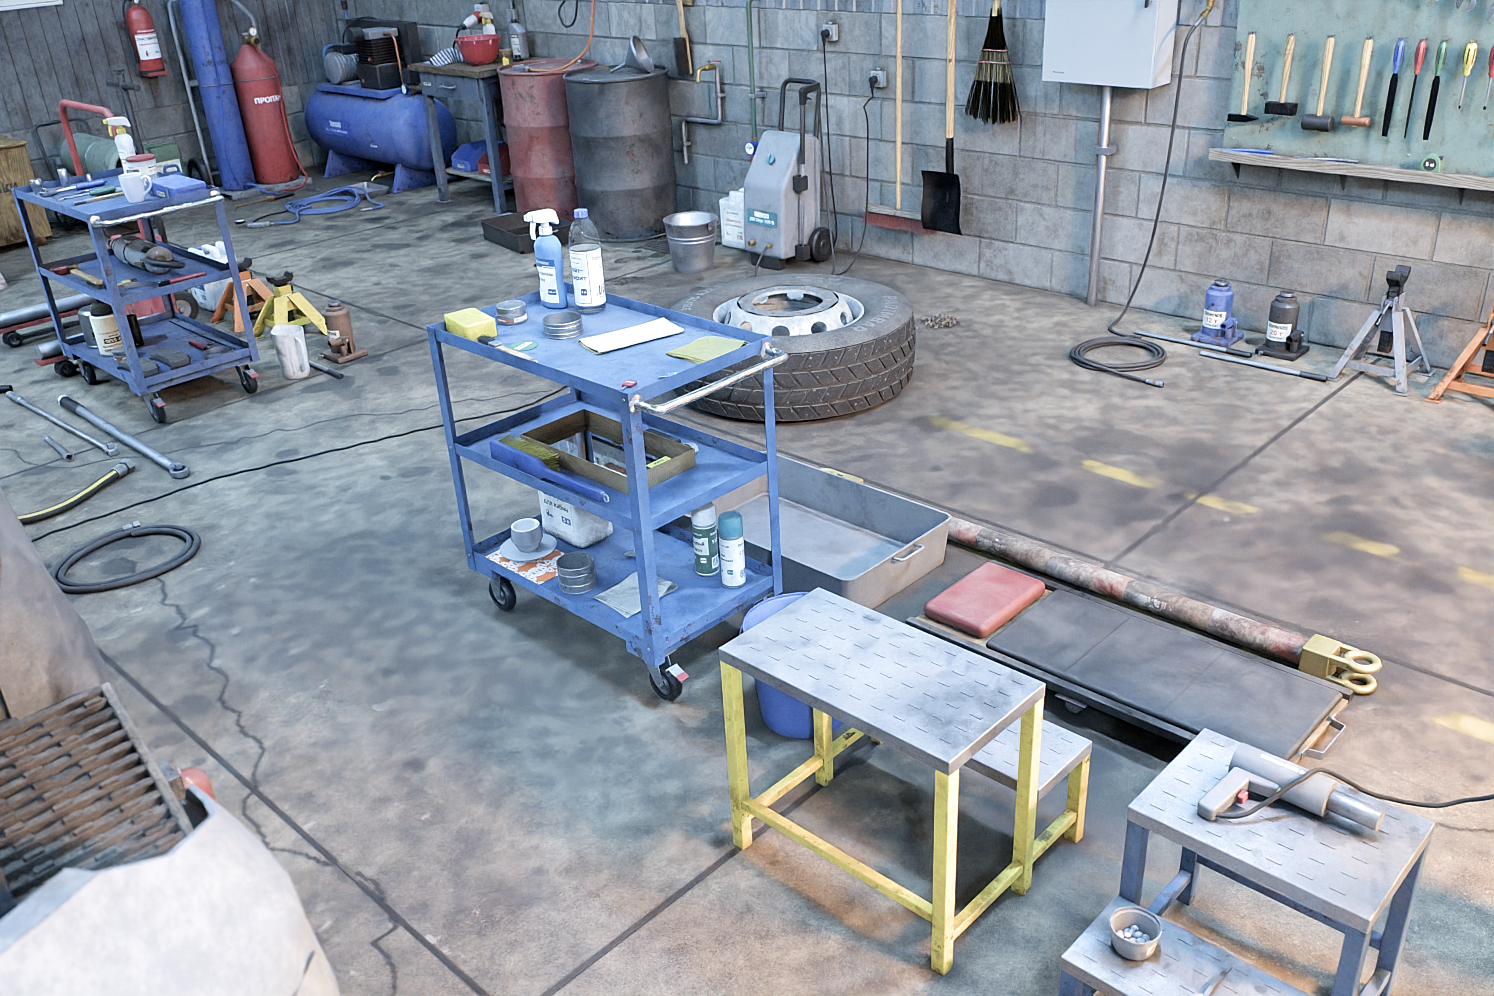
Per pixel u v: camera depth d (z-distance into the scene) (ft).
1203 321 17.126
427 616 11.777
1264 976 6.744
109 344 17.196
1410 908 6.991
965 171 19.641
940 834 7.216
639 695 10.471
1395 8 14.586
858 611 8.376
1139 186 17.739
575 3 24.442
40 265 17.232
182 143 28.780
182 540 13.438
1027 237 19.294
